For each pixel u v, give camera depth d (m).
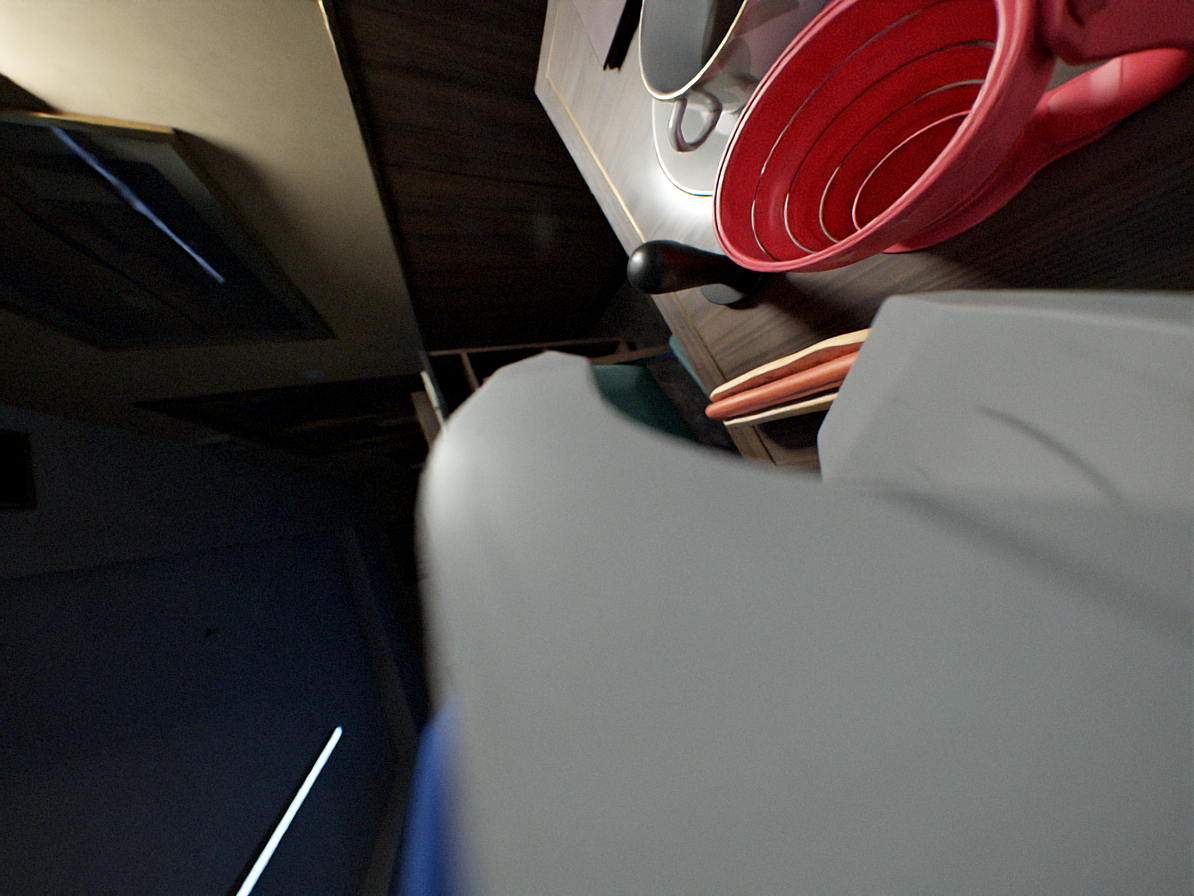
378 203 0.846
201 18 0.495
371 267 1.043
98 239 0.746
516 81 0.663
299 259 0.946
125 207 0.699
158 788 1.449
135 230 0.748
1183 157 0.097
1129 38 0.074
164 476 1.768
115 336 1.032
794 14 0.136
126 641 1.537
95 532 1.354
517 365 0.076
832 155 0.138
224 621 2.094
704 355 0.283
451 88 0.647
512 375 0.067
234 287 0.970
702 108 0.178
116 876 1.229
